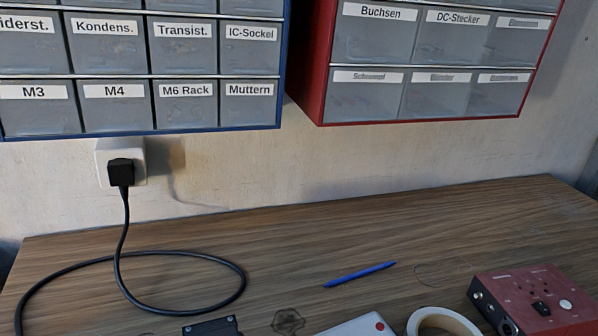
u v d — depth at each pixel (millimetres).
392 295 566
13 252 608
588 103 936
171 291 529
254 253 614
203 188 673
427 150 820
